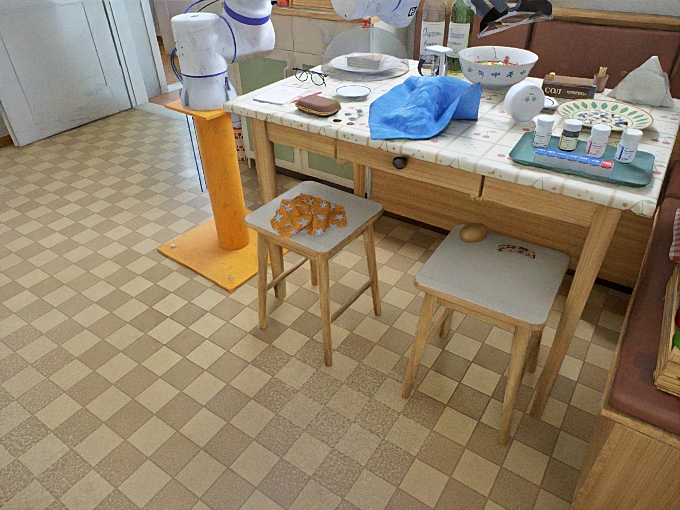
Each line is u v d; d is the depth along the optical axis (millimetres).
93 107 3345
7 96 2873
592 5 1728
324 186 1590
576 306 1120
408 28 2149
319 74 1465
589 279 1068
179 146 3015
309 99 1291
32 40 2897
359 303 1793
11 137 2992
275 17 2124
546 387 1297
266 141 1445
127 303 1812
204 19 1542
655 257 1246
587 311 1739
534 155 1012
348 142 1281
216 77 1646
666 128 1167
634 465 951
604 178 938
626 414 917
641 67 1281
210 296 1838
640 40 1637
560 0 1775
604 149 1017
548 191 1041
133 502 1201
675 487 921
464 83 1235
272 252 1691
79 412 1420
